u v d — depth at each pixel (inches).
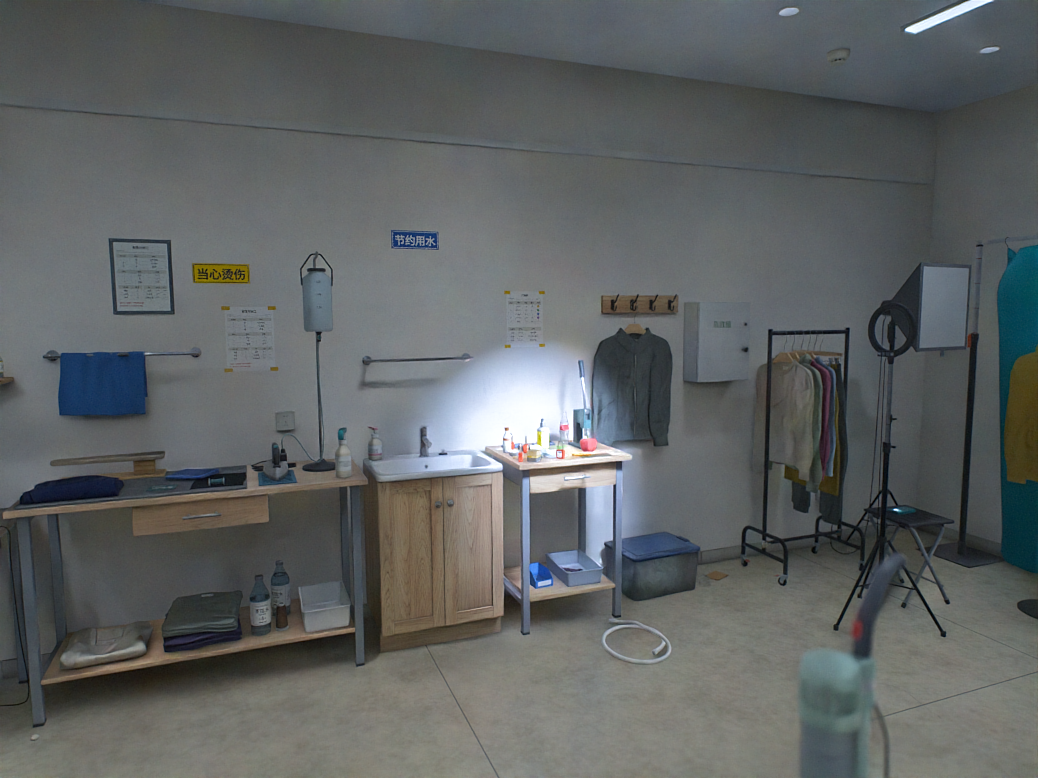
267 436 129.98
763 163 165.43
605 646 126.15
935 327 156.58
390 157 133.55
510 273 144.64
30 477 116.75
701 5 119.10
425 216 137.06
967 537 181.39
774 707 107.69
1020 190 165.78
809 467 151.90
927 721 103.82
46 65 112.39
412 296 137.56
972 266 177.40
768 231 167.78
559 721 104.32
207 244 123.32
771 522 176.39
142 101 117.71
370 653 125.61
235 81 122.60
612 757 95.80
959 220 180.09
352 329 133.88
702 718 104.87
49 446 117.34
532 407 149.24
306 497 133.60
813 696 47.46
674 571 150.39
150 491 107.63
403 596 124.46
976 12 122.76
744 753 96.51
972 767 93.33
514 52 139.91
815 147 170.65
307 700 110.45
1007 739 99.39
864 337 182.19
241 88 123.04
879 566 49.50
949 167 182.02
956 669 118.83
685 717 105.16
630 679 116.14
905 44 137.18
